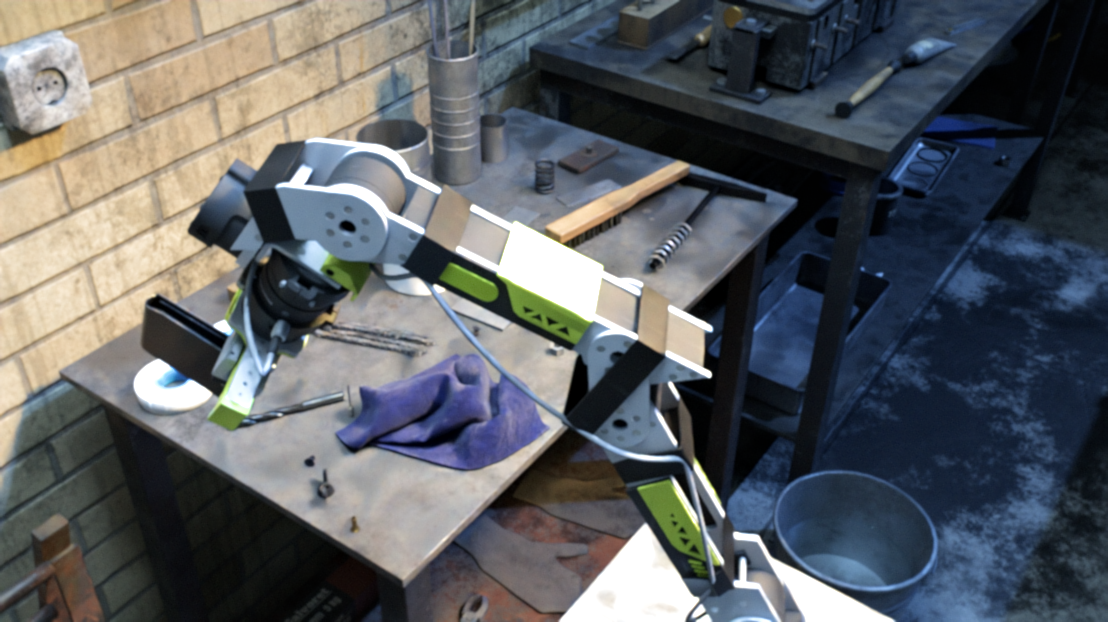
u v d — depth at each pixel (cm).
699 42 184.2
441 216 75.1
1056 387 250.6
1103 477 227.2
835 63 181.0
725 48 173.6
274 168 74.6
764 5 166.2
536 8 187.9
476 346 76.1
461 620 168.0
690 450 82.7
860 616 111.1
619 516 187.0
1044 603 200.5
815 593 113.4
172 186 135.8
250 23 137.0
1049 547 211.4
